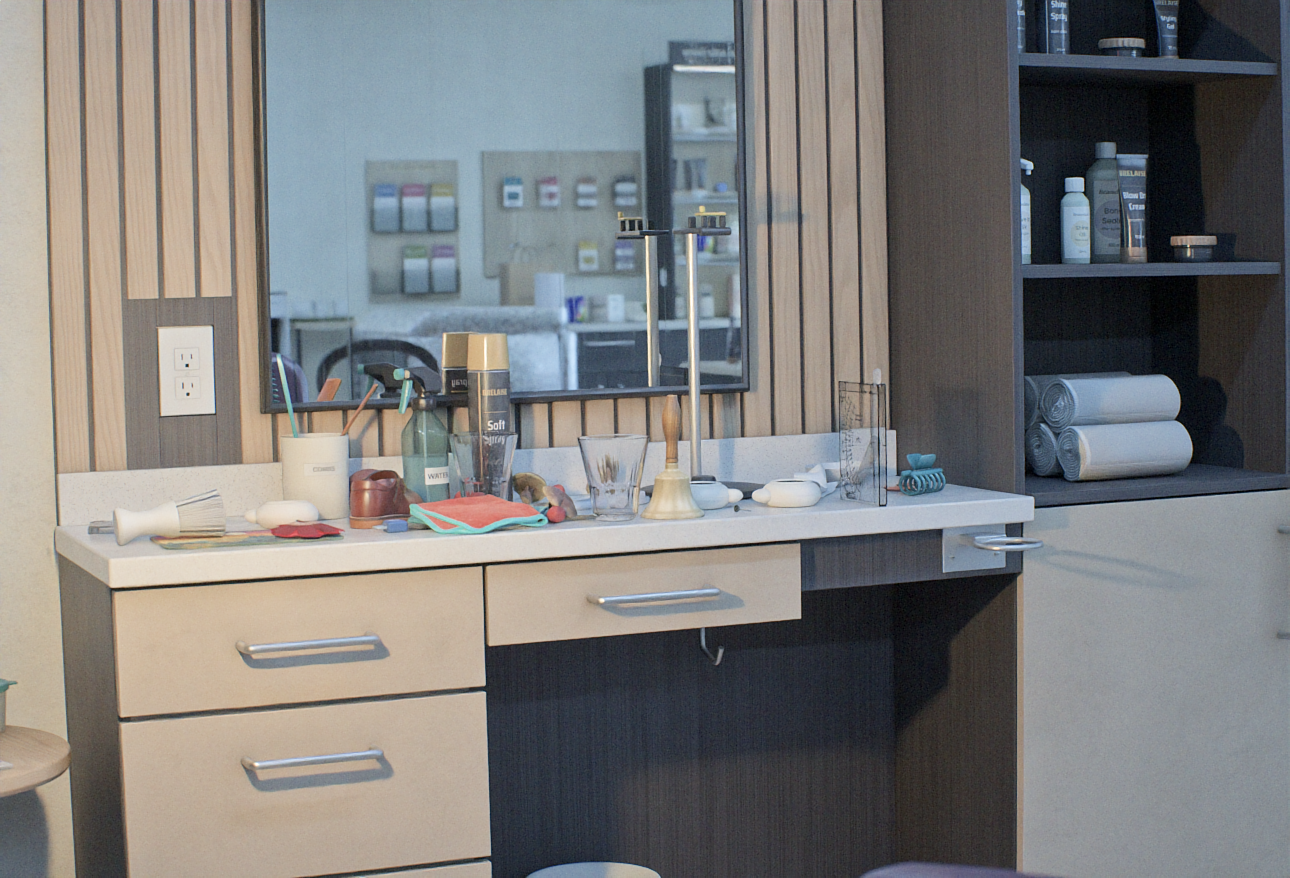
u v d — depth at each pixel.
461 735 2.881
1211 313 3.577
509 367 3.188
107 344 3.051
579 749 3.363
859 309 3.508
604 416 3.344
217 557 2.728
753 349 3.434
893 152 3.495
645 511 3.017
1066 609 3.255
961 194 3.322
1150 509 3.304
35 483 3.048
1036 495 3.224
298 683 2.793
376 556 2.807
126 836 2.722
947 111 3.345
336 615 2.808
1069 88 3.639
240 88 3.103
